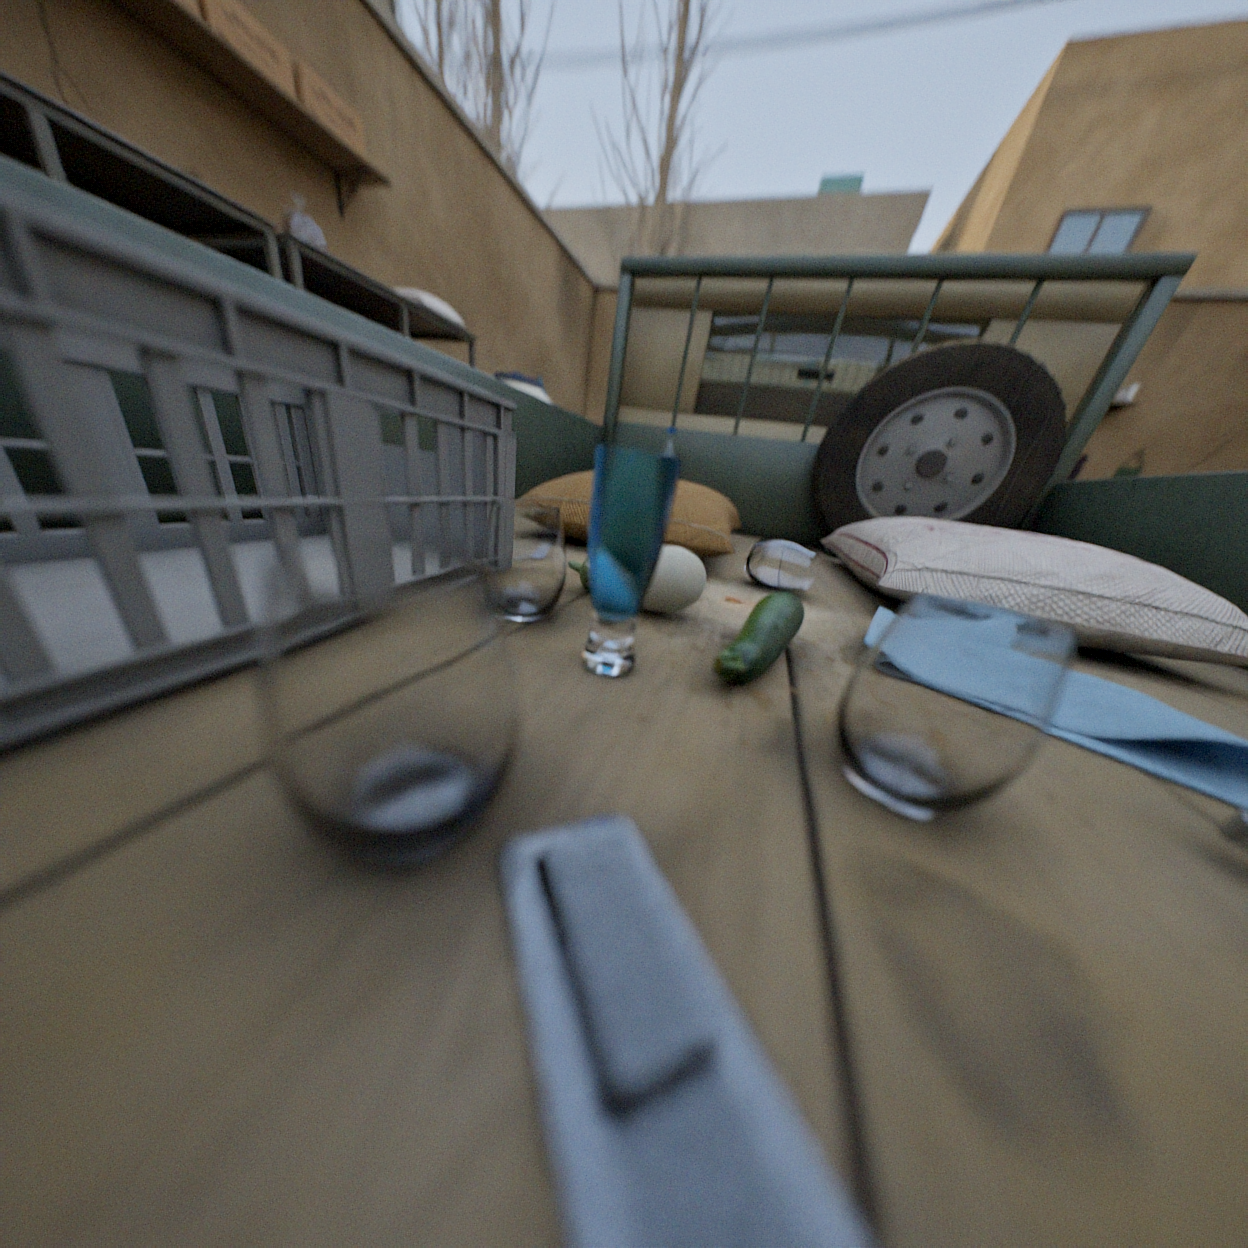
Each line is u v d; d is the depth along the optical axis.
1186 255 0.939
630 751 0.223
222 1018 0.101
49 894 0.120
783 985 0.126
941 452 1.094
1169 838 0.220
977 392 1.034
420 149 2.313
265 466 0.223
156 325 0.173
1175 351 3.207
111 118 1.350
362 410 0.267
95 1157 0.080
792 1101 0.102
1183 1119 0.109
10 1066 0.089
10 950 0.107
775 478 1.411
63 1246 0.071
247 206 1.711
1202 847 0.216
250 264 1.733
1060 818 0.222
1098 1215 0.092
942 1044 0.117
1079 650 0.590
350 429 0.262
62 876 0.125
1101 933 0.159
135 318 0.167
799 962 0.133
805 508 1.412
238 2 1.539
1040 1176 0.096
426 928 0.126
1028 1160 0.098
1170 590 0.503
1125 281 1.002
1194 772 0.283
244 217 1.340
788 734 0.262
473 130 2.558
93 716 0.185
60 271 0.147
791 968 0.131
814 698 0.317
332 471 0.260
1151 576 0.516
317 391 0.240
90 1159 0.080
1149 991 0.140
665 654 0.356
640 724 0.249
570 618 0.407
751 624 0.349
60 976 0.104
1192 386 3.240
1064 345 1.122
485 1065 0.100
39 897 0.119
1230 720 0.406
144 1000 0.102
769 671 0.354
